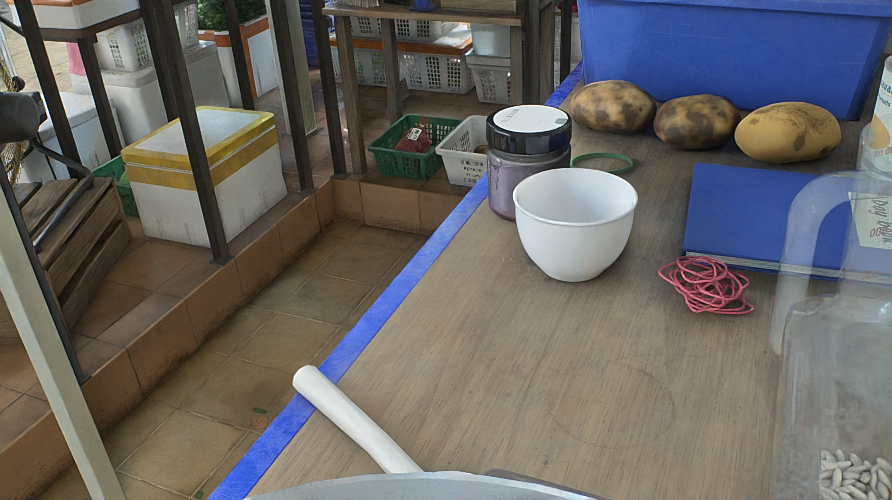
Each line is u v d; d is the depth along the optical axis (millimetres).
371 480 178
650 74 832
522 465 403
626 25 810
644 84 842
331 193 2392
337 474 403
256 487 398
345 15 2075
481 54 2795
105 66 2534
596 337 494
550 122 600
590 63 852
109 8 2209
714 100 720
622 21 809
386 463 388
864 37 724
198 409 1709
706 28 779
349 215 2424
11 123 1615
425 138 2374
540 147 586
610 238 512
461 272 569
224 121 2121
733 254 545
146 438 1635
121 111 2538
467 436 423
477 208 655
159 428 1660
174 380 1800
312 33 3289
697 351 477
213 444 1612
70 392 1240
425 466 406
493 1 1934
